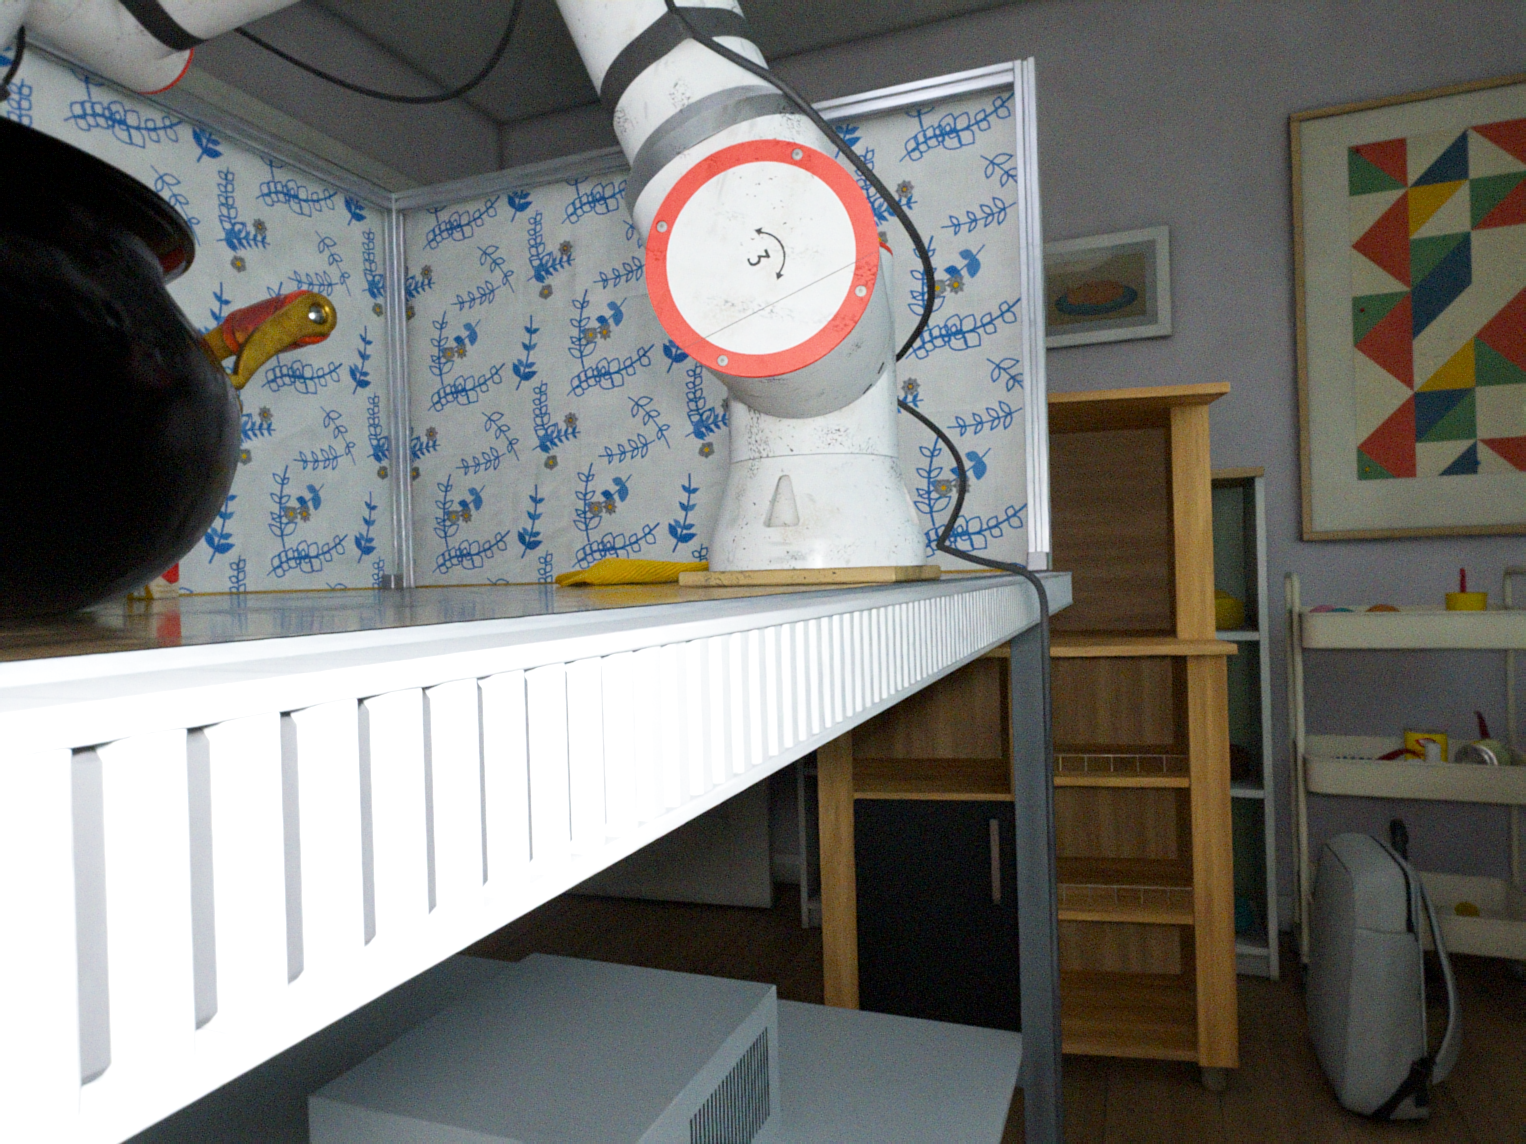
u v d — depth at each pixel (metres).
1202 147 2.502
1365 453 2.362
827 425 0.623
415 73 2.921
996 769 1.996
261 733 0.116
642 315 1.679
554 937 2.544
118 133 1.371
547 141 3.230
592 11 0.522
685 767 0.221
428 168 2.962
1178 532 1.767
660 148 0.500
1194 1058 1.718
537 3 2.606
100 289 0.301
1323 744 2.295
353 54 2.692
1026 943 1.403
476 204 1.801
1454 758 2.082
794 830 2.934
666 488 1.666
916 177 1.504
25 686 0.116
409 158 2.887
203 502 0.352
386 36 2.742
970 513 1.480
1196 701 1.700
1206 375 2.505
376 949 0.136
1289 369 2.435
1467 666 2.305
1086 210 2.608
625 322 1.691
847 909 1.818
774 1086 1.205
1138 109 2.558
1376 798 2.376
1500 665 2.281
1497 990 2.072
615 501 1.702
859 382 0.587
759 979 2.243
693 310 0.490
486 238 1.794
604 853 0.185
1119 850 2.065
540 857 0.171
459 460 1.821
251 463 1.560
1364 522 2.365
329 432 1.712
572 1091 0.980
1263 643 2.150
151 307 0.324
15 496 0.276
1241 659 2.459
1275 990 2.105
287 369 1.631
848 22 2.741
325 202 1.718
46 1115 0.092
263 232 1.594
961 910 1.778
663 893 2.773
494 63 0.703
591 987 1.228
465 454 1.816
